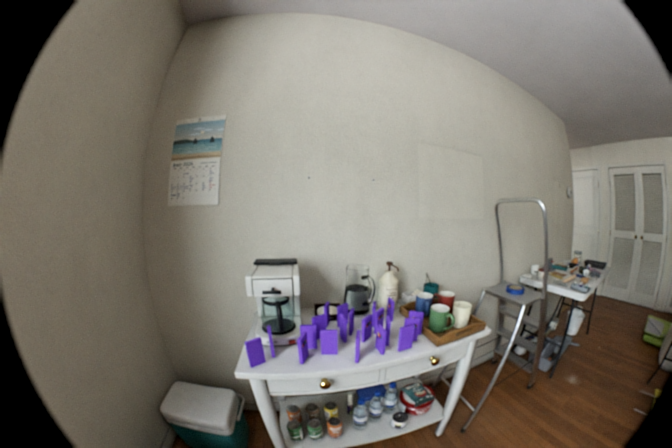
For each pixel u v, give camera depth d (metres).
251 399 0.895
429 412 0.752
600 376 0.491
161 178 0.748
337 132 0.935
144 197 0.727
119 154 0.511
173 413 0.451
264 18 0.786
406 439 0.722
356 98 0.945
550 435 0.365
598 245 1.774
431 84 1.041
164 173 0.751
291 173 0.900
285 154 0.888
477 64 1.135
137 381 0.441
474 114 1.125
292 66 0.860
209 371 0.835
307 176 0.917
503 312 1.076
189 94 0.745
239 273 0.868
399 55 0.986
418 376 1.037
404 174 1.023
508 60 1.000
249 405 0.881
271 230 0.894
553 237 1.447
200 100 0.765
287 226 0.909
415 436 0.734
